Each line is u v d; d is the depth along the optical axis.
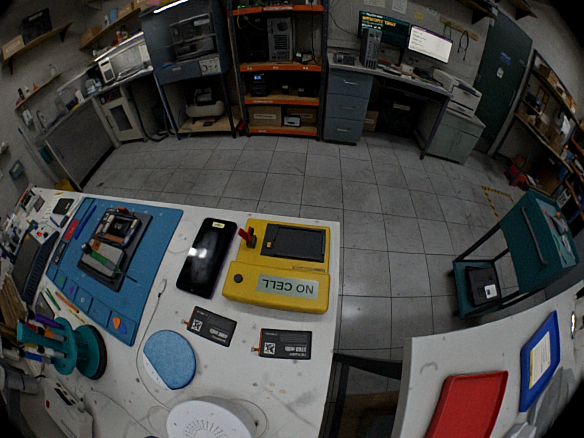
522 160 1.435
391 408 0.485
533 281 0.301
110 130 1.933
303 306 0.245
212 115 1.958
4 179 0.626
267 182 1.535
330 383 0.727
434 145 1.601
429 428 0.111
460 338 0.195
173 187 1.561
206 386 0.204
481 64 1.014
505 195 1.394
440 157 1.744
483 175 1.591
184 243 0.351
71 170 1.453
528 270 0.344
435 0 0.719
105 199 0.435
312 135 1.820
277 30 1.169
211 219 0.373
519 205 0.442
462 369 0.160
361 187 1.476
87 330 0.212
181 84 1.814
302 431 0.161
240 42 1.520
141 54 1.615
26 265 0.235
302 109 1.782
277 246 0.321
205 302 0.286
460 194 1.413
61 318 0.166
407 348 0.218
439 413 0.118
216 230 0.357
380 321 0.898
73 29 0.788
